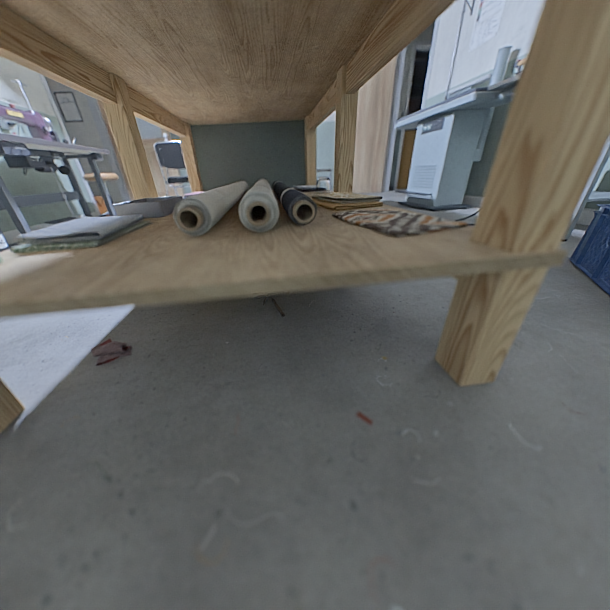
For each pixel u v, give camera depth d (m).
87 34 0.640
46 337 0.700
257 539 0.287
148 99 1.170
